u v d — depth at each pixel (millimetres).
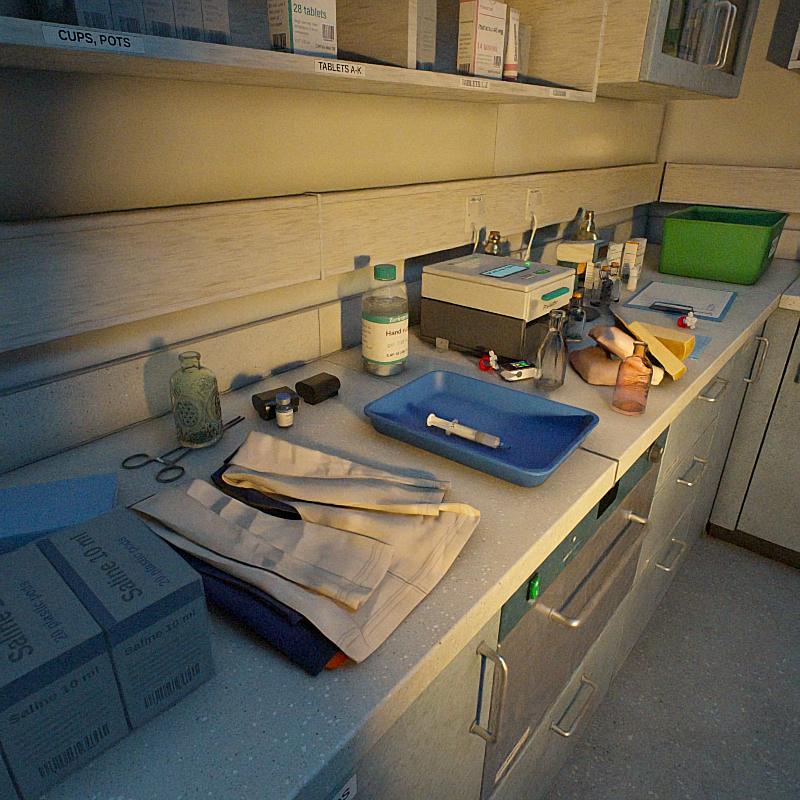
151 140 778
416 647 499
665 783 1284
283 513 666
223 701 450
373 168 1107
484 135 1351
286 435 840
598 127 1794
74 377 777
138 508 600
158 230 783
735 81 1689
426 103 1170
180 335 892
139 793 387
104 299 753
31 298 688
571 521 698
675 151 2208
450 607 542
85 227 713
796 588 1841
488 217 1394
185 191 834
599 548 926
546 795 1258
